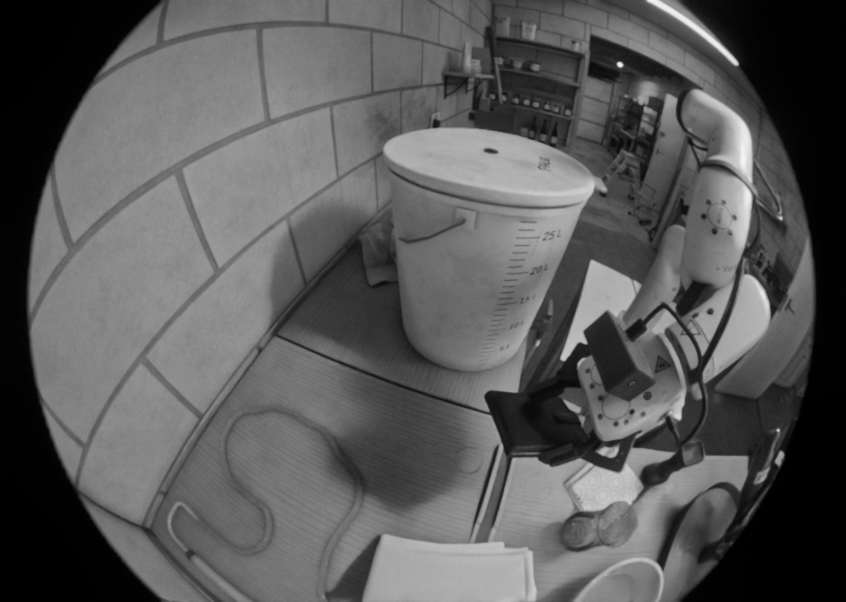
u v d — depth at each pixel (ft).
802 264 1.499
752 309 0.468
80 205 0.530
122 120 0.587
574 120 6.618
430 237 1.222
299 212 2.186
